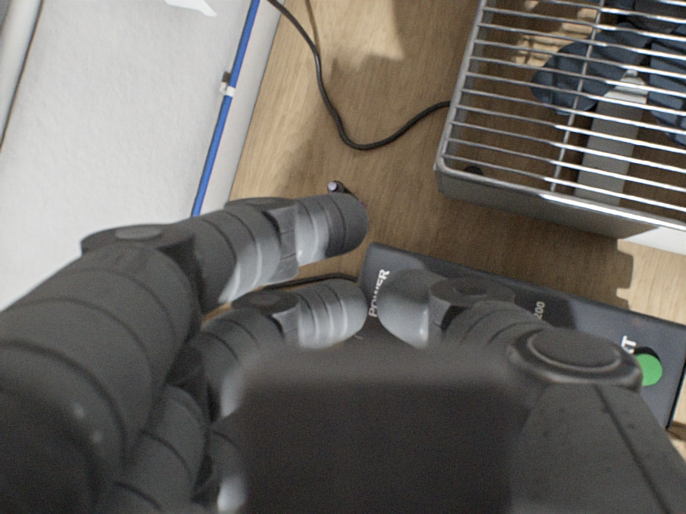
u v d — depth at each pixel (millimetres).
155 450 108
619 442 99
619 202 481
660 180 474
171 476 107
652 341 320
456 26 530
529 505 101
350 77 553
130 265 106
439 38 533
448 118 412
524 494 105
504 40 517
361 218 195
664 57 417
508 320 160
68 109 334
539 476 102
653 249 472
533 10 512
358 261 537
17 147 305
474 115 519
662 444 101
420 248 522
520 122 508
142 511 94
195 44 446
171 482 106
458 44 528
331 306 197
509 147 509
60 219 353
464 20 528
